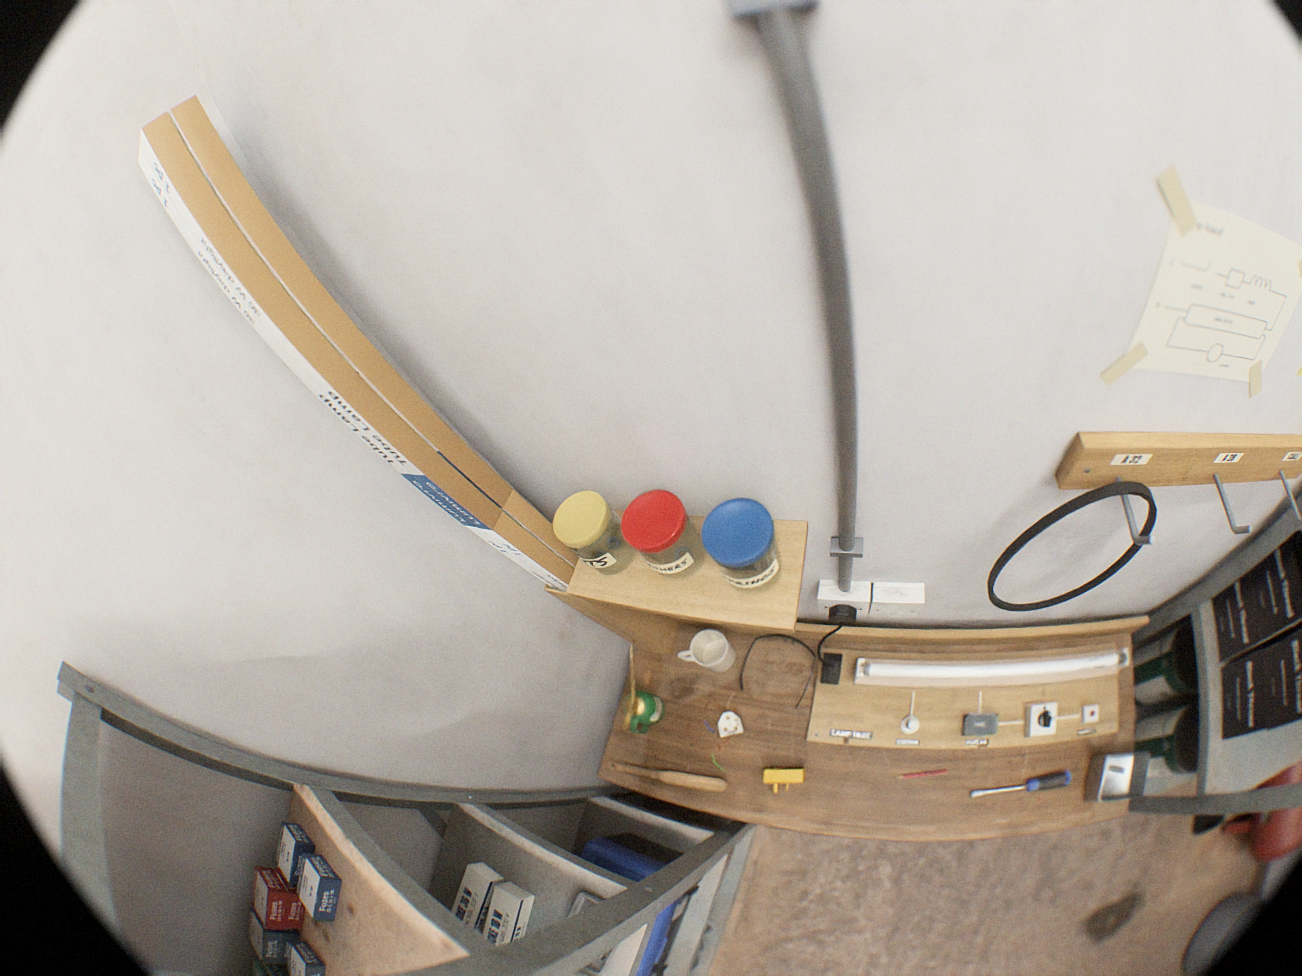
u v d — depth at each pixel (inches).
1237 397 5.78
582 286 12.06
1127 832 17.93
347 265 13.04
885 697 27.38
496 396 18.04
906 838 19.69
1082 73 3.37
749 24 5.40
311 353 11.37
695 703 32.99
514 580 25.49
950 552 19.13
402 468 16.52
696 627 37.69
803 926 31.29
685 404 15.35
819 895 34.24
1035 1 2.73
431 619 19.30
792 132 6.69
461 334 15.12
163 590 6.87
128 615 5.14
